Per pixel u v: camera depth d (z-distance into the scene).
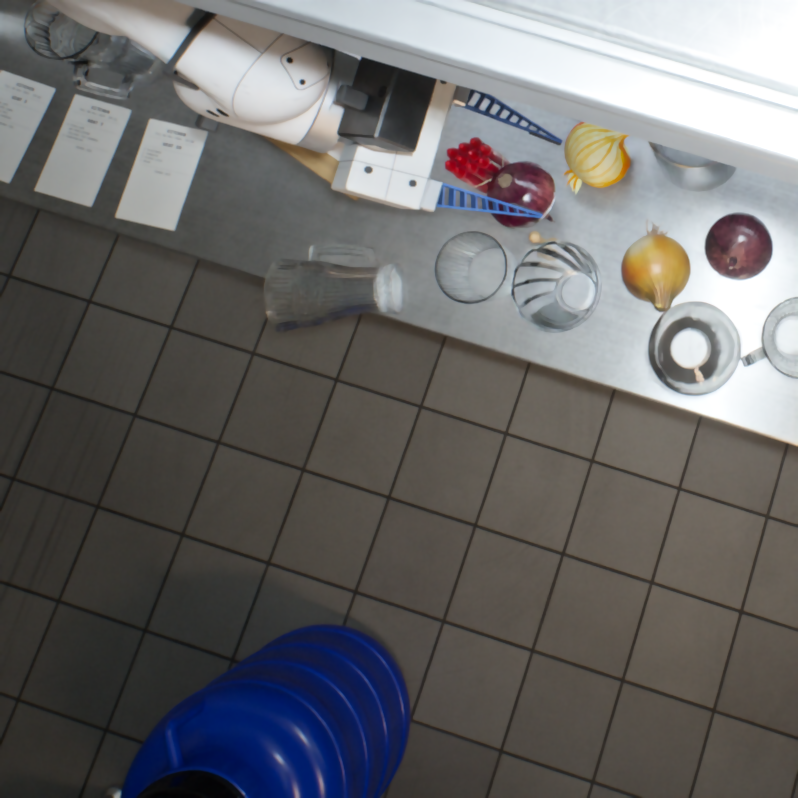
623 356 0.890
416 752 1.640
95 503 1.723
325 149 0.589
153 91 0.943
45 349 1.778
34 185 0.924
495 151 0.856
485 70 0.221
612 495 1.724
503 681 1.663
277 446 1.743
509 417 1.752
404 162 0.617
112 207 0.919
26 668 1.668
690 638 1.676
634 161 0.928
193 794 1.195
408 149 0.529
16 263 1.811
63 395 1.762
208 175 0.926
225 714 1.327
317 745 1.331
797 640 1.675
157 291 1.800
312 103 0.531
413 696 1.658
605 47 0.221
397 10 0.223
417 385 1.764
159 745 1.320
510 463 1.736
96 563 1.703
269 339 1.781
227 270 1.807
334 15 0.223
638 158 0.928
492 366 1.771
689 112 0.218
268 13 0.233
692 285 0.903
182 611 1.686
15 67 0.948
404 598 1.690
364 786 1.416
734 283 0.904
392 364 1.772
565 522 1.715
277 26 0.246
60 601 1.690
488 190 0.853
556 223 0.915
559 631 1.679
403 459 1.738
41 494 1.727
